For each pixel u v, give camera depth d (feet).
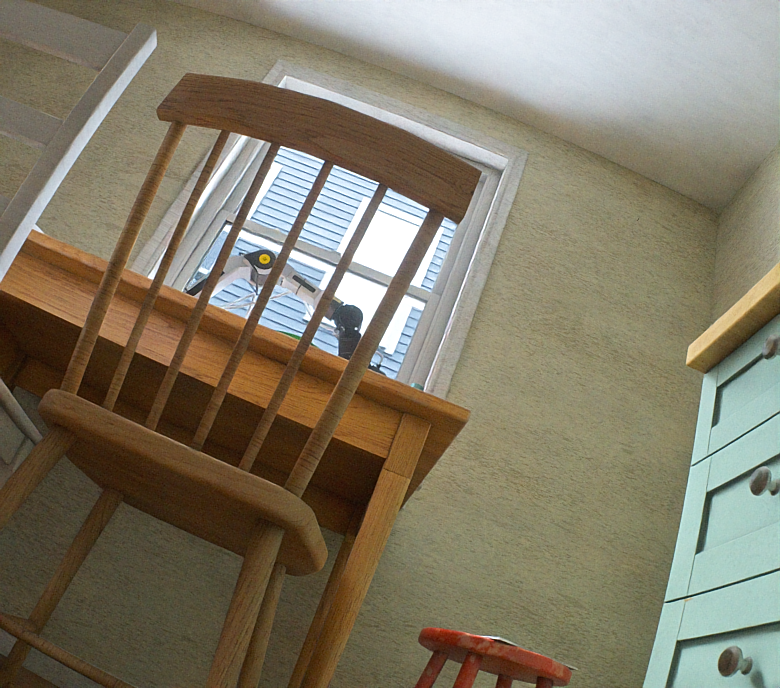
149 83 7.599
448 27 7.461
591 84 7.424
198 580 5.352
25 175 6.762
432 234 2.699
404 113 7.946
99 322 2.553
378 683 5.226
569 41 7.047
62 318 3.626
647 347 7.100
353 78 8.127
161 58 7.815
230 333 3.661
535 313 7.035
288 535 2.527
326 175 2.674
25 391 5.762
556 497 6.192
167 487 2.625
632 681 5.519
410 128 8.059
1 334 5.083
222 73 7.836
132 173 6.984
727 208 7.995
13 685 3.795
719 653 2.189
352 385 2.531
